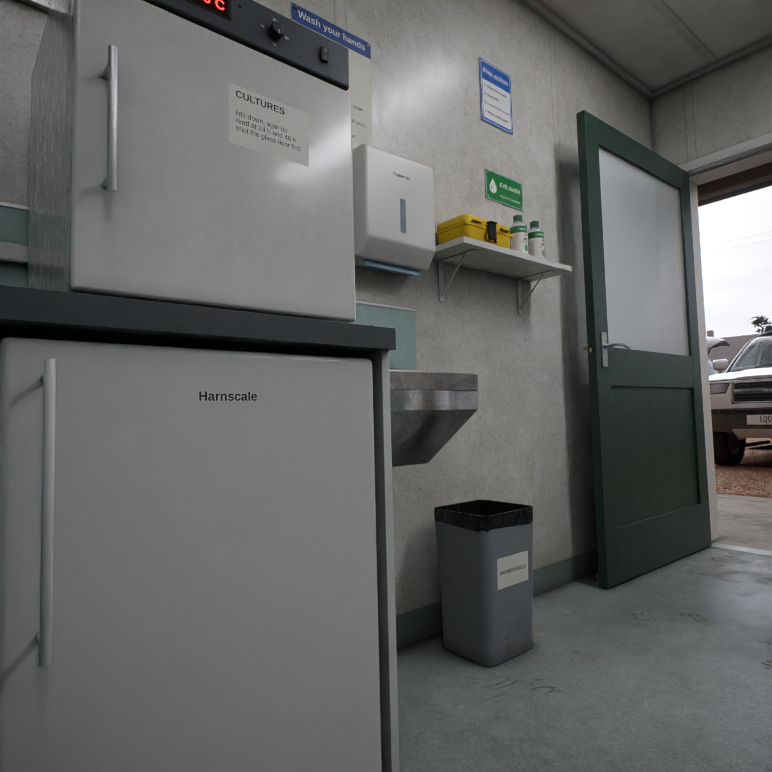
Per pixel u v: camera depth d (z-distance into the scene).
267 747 0.797
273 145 0.926
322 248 0.977
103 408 0.687
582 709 1.345
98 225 0.743
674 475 2.703
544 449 2.301
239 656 0.779
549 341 2.377
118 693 0.677
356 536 0.923
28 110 1.172
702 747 1.183
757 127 2.774
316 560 0.870
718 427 6.275
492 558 1.591
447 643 1.697
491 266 2.051
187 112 0.833
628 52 2.815
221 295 0.849
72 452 0.662
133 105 0.783
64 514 0.652
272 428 0.836
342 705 0.884
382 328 0.964
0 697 0.603
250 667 0.788
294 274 0.936
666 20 2.590
